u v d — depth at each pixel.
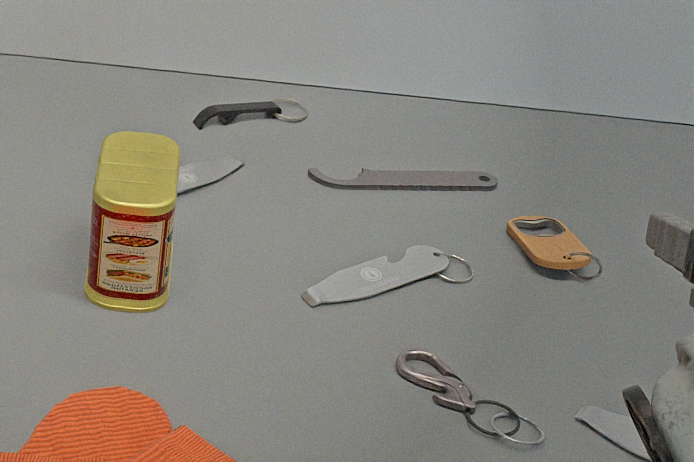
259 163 1.104
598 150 1.146
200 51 1.226
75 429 0.814
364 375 0.877
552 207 1.064
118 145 0.953
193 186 1.057
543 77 1.191
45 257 0.976
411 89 1.214
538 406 0.858
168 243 0.911
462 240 1.018
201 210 1.039
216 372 0.873
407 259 0.982
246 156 1.113
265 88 1.218
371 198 1.064
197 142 1.129
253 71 1.228
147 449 0.795
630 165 1.126
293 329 0.916
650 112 1.192
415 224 1.035
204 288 0.952
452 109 1.199
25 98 1.183
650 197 1.084
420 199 1.066
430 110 1.195
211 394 0.855
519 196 1.076
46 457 0.787
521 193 1.081
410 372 0.871
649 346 0.916
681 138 1.170
